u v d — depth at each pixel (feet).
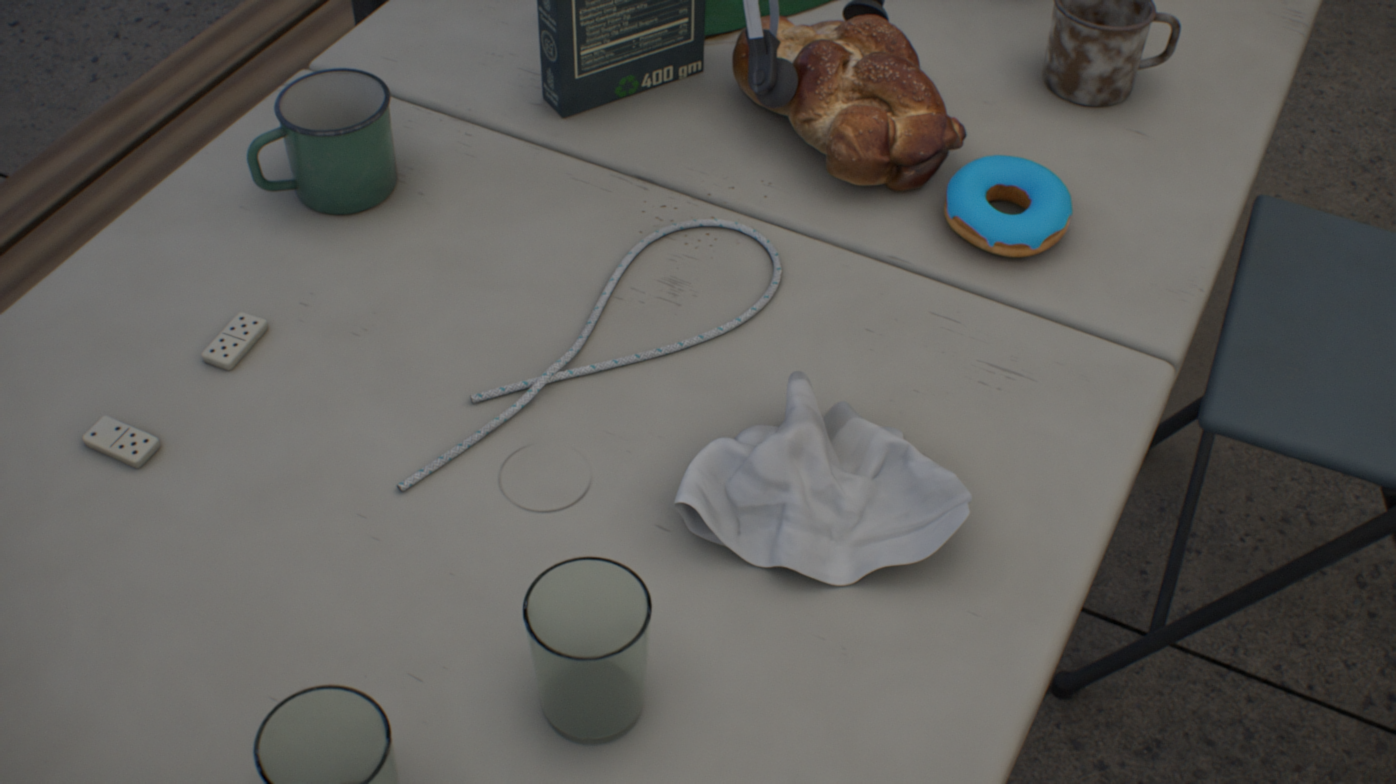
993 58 4.232
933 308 3.485
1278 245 5.089
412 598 2.879
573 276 3.540
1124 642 5.758
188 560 2.929
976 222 3.562
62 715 2.670
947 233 3.677
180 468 3.098
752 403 3.260
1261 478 6.364
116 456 3.096
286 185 3.650
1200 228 3.716
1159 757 5.397
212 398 3.241
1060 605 2.893
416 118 3.976
